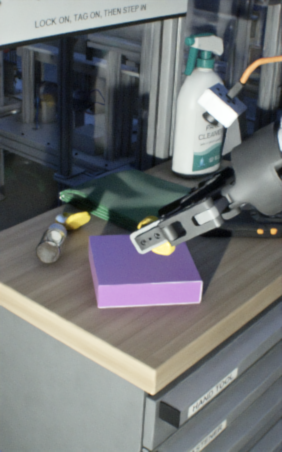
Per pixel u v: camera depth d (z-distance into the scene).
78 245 1.072
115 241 1.016
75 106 2.879
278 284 1.020
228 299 0.958
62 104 2.401
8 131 2.941
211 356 0.928
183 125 1.281
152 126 1.406
